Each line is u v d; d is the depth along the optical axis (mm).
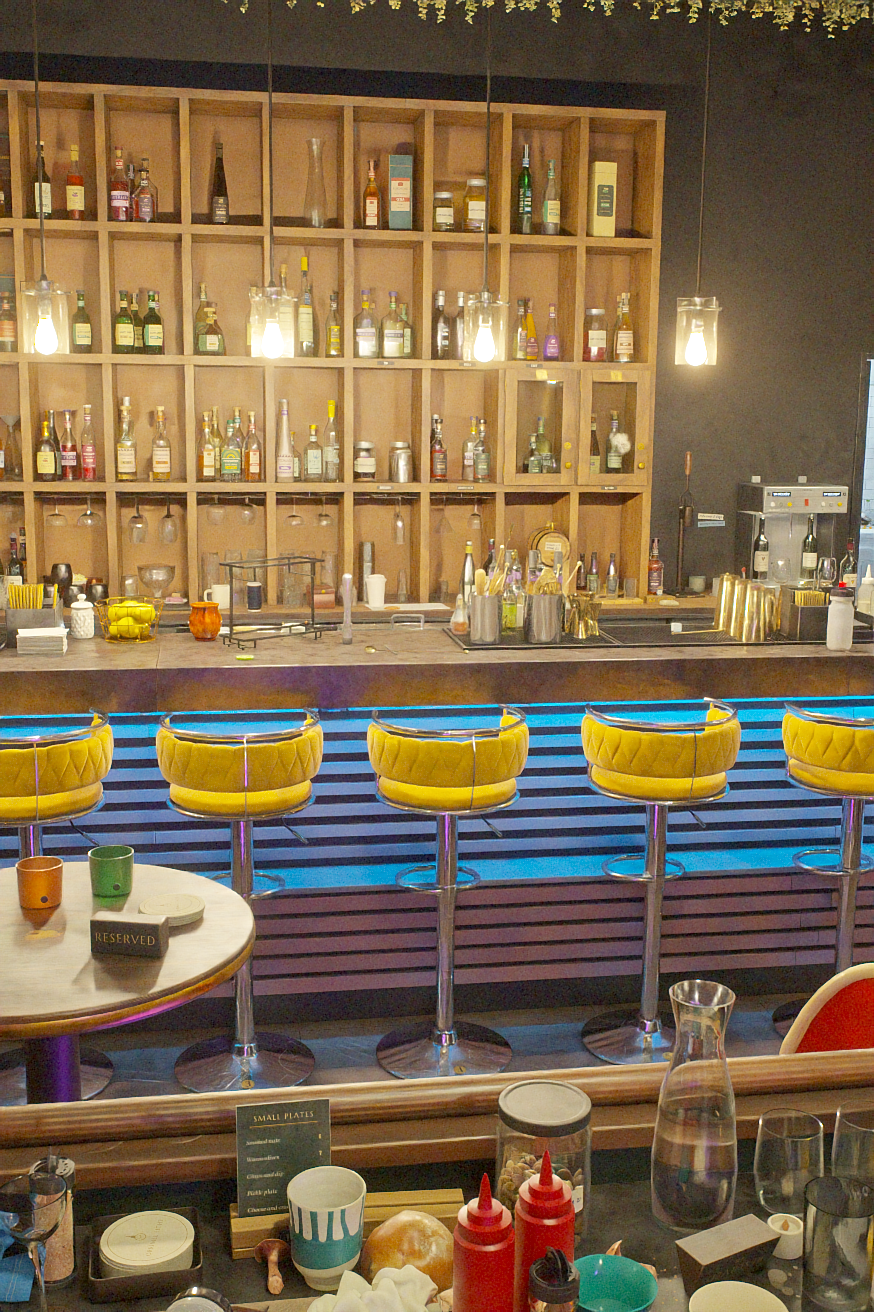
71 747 3370
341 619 5956
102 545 6298
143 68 6014
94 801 3499
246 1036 3723
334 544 6466
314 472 6148
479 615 4087
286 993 3969
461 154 6248
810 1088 1687
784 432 6767
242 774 3403
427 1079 1628
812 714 3746
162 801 3999
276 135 6107
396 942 3994
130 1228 1441
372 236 5923
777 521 6798
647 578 6390
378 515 6475
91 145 5993
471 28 6203
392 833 4108
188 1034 3954
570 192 6170
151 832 3992
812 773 3807
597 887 4065
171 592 6384
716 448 6727
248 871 3642
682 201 6490
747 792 4268
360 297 6287
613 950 4109
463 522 6545
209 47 6042
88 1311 1359
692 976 4215
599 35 6297
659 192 6088
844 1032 2204
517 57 6256
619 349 6249
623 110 5998
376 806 4085
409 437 6434
